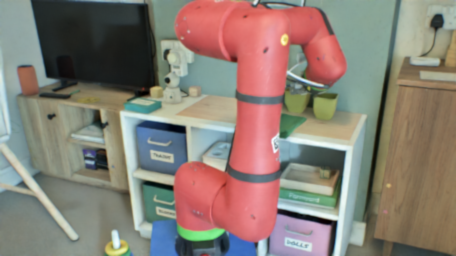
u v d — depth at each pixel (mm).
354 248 1896
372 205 2135
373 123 1678
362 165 1766
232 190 943
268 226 970
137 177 1810
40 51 2456
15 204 2241
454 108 1416
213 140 1806
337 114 1658
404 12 1746
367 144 1722
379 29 1532
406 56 1784
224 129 1539
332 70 1206
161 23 1865
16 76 2338
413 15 1737
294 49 1682
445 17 1667
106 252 1732
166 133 1706
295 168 1710
